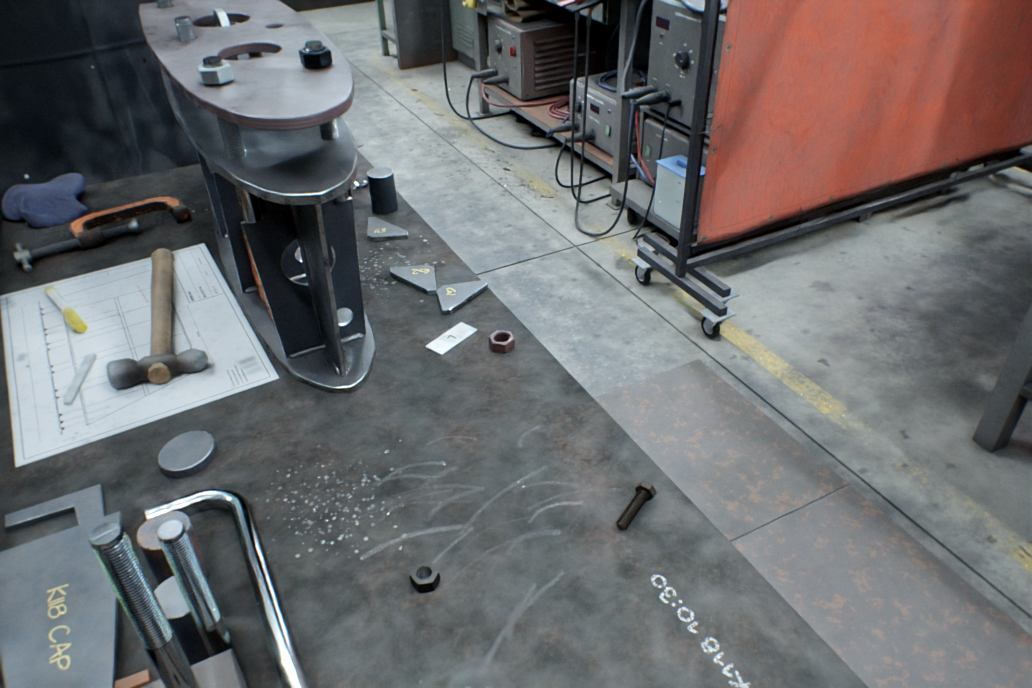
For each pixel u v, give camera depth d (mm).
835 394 2245
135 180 1498
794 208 2625
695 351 2428
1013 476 1972
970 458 2026
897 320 2533
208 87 786
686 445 2088
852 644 1606
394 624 699
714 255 2548
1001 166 3047
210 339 1063
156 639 515
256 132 904
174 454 866
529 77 3744
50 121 1560
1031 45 2757
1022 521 1856
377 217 1346
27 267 1196
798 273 2783
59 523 805
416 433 901
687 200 2364
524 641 681
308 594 727
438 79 4669
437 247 1254
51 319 1113
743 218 2525
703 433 2124
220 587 736
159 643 518
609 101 3123
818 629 1635
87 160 1625
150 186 1474
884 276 2751
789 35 2235
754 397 2244
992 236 2958
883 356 2382
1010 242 2918
